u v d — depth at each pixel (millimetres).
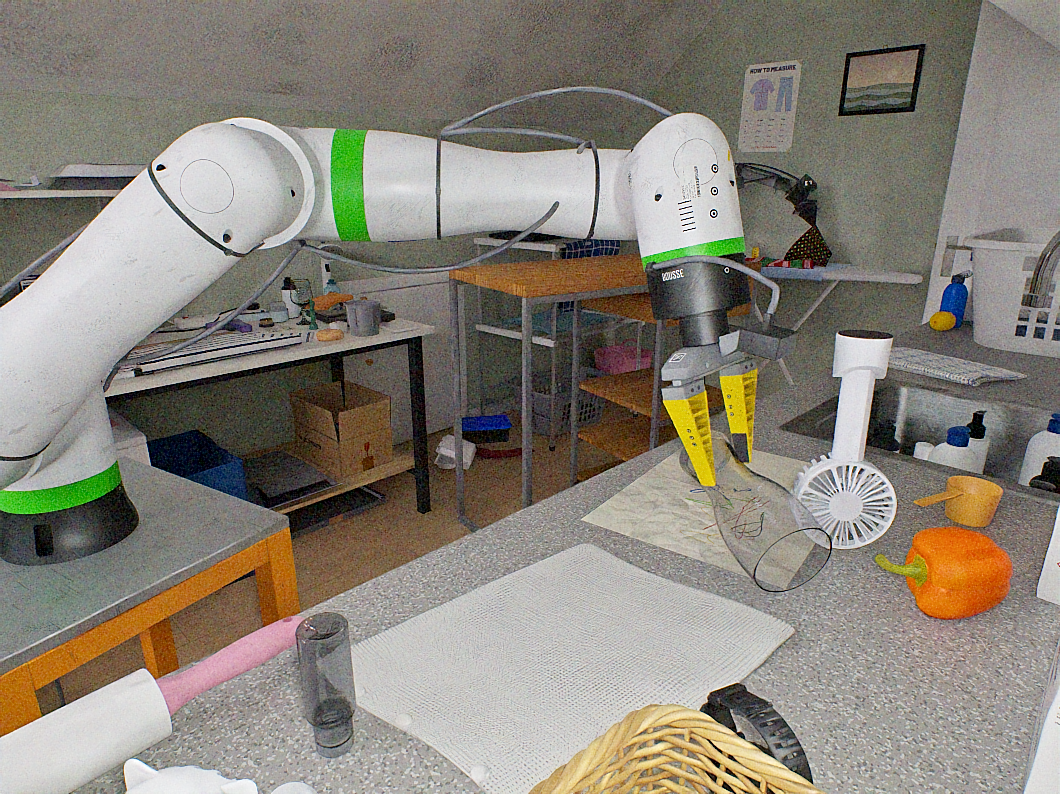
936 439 1273
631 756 361
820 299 3239
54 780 420
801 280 3529
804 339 3588
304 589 2216
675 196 642
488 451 3310
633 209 693
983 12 2650
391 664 559
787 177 3461
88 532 840
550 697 521
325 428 2553
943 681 542
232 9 2215
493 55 3004
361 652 570
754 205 3618
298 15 2351
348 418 2517
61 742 427
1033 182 2667
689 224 643
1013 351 1557
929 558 612
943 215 2898
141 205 561
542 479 3021
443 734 485
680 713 365
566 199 761
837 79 3193
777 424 1105
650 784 376
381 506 2775
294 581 968
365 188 728
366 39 2586
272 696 527
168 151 566
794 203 3195
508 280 2064
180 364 1936
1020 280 1495
